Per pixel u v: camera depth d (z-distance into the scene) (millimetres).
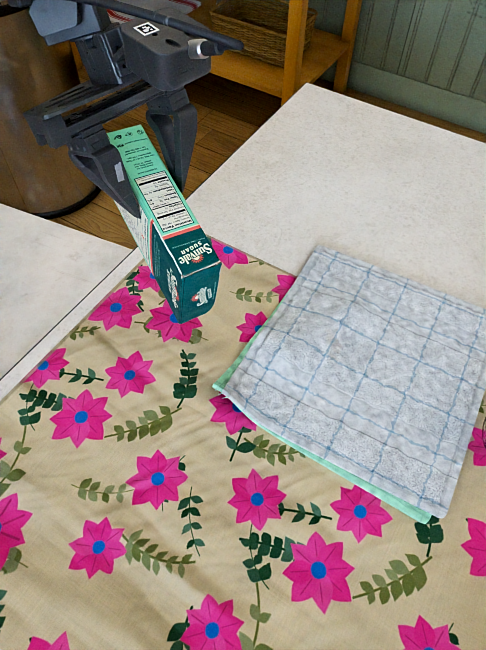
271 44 2010
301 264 656
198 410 533
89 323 594
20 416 525
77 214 1758
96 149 399
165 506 476
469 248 679
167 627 420
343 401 534
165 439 514
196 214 705
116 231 1714
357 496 485
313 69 1923
